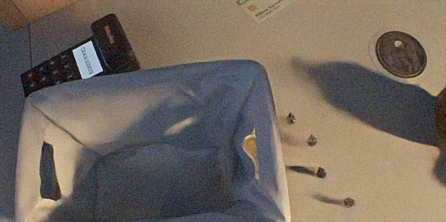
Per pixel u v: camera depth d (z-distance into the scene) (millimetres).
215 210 389
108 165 417
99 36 457
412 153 410
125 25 526
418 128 422
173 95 338
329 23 497
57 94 319
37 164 303
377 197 393
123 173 417
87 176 388
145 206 395
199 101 340
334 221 387
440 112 410
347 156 417
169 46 503
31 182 292
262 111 297
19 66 516
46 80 464
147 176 416
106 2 551
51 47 524
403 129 423
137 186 410
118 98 332
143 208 394
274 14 511
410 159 407
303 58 477
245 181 331
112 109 344
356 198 395
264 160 282
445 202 380
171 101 342
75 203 339
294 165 418
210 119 378
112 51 445
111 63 446
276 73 471
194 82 321
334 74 463
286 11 512
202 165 412
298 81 463
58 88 320
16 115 479
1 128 473
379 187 397
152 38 511
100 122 354
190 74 316
